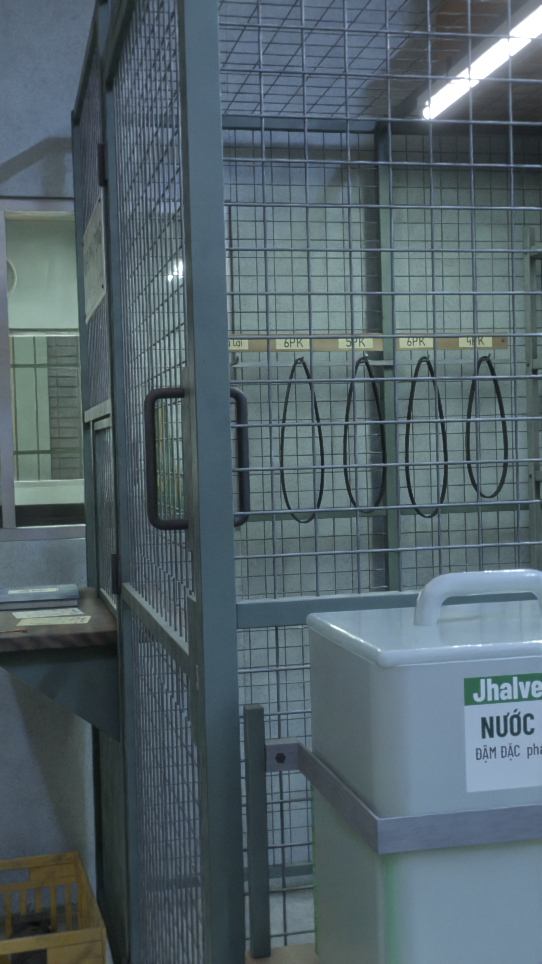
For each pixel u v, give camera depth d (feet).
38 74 10.783
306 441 11.393
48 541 10.882
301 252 11.346
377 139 11.026
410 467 11.627
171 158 11.058
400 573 4.616
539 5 7.715
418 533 11.658
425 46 11.573
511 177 4.684
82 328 10.457
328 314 11.009
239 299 10.829
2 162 10.729
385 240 11.046
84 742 10.990
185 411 4.712
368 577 11.555
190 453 4.623
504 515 11.851
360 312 11.485
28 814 10.893
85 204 9.966
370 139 11.472
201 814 4.973
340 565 11.491
